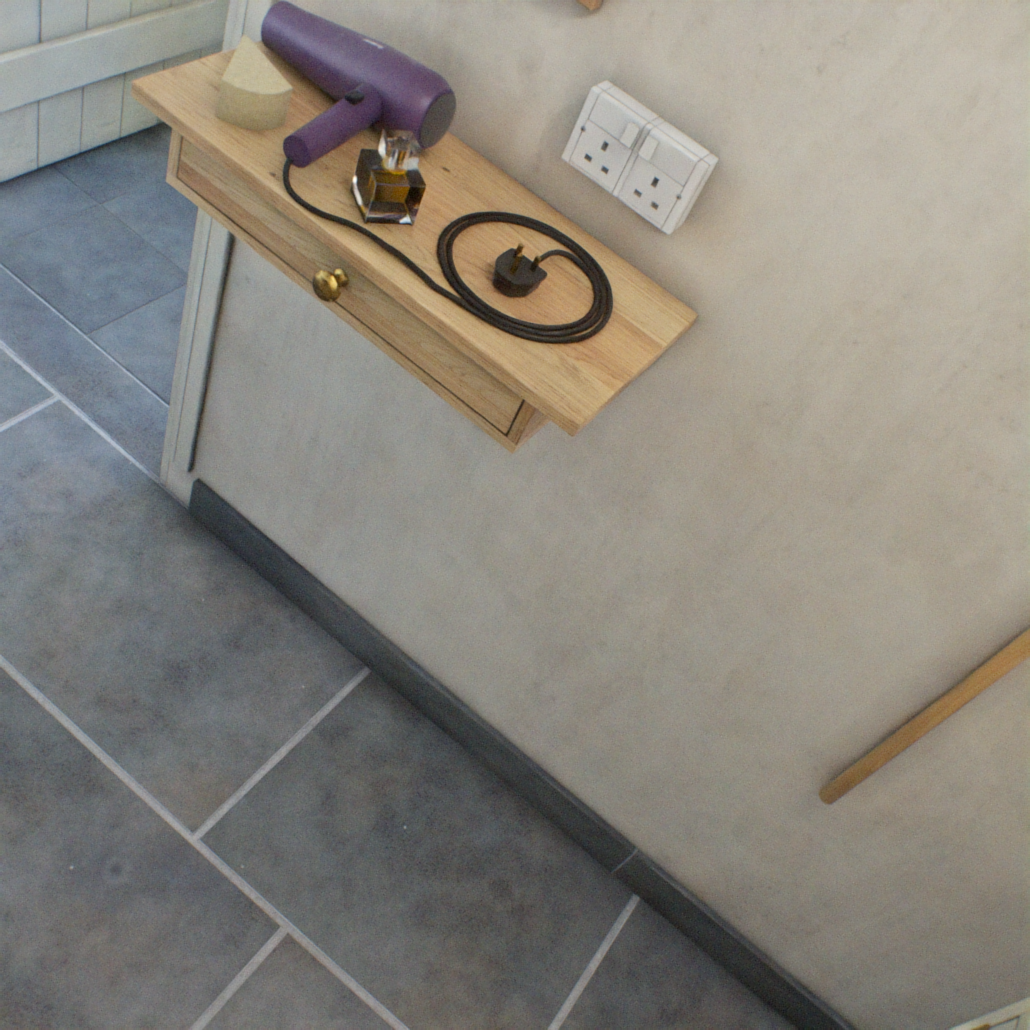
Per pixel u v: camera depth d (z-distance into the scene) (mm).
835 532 1241
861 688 1341
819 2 950
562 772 1797
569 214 1216
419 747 1880
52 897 1531
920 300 1042
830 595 1292
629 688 1589
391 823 1777
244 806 1710
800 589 1313
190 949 1552
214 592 1930
